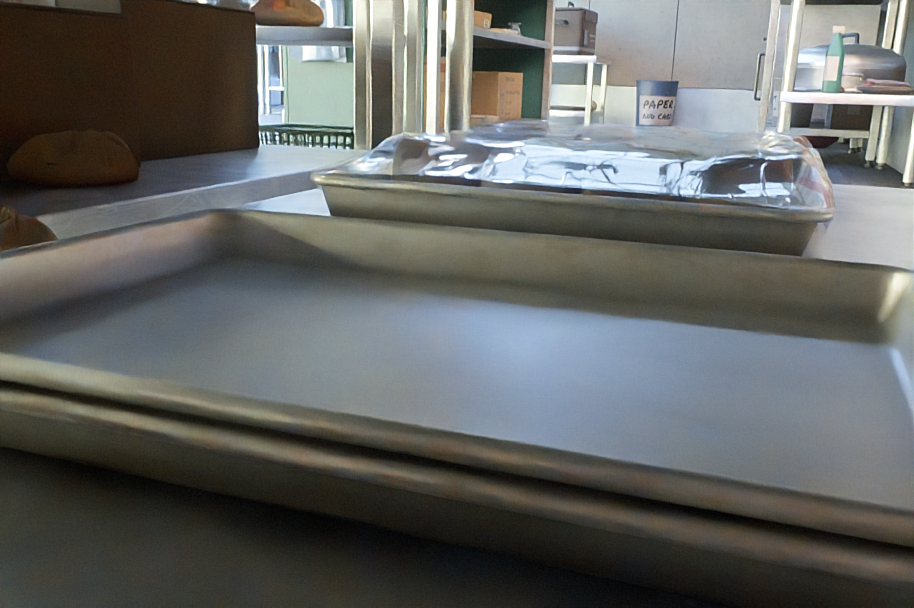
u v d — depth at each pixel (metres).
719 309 0.422
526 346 0.355
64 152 0.814
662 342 0.366
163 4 1.060
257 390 0.297
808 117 3.729
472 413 0.282
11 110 0.821
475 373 0.320
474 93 3.908
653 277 0.440
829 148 4.684
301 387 0.301
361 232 0.495
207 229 0.511
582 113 5.234
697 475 0.181
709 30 5.392
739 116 5.450
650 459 0.251
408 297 0.429
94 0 0.997
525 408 0.287
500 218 0.662
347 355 0.337
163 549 0.219
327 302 0.416
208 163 1.057
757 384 0.317
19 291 0.382
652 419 0.281
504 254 0.466
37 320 0.372
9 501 0.241
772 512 0.174
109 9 0.994
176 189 0.815
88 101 0.907
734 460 0.251
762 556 0.178
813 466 0.249
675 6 5.428
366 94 1.340
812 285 0.415
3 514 0.234
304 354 0.337
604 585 0.209
